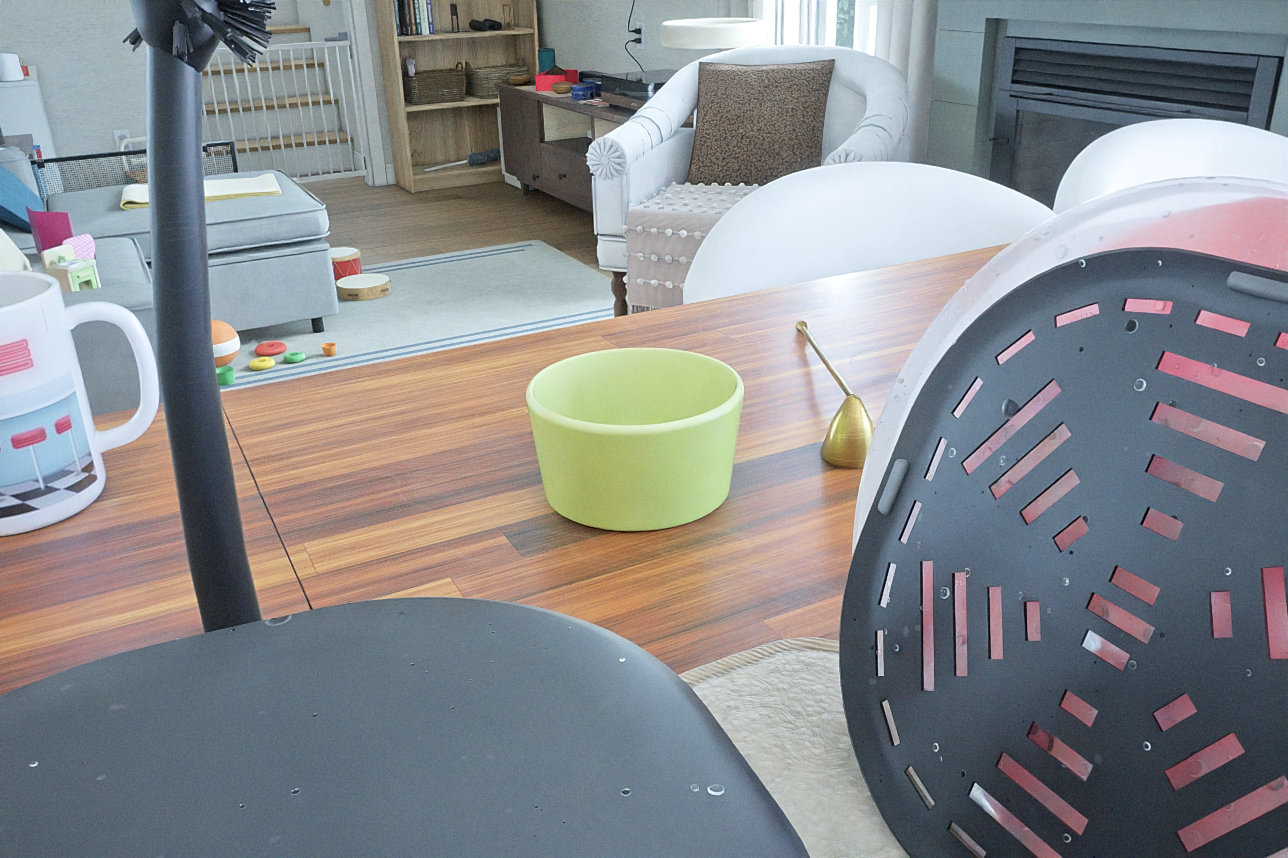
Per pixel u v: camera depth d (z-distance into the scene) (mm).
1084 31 2633
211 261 3398
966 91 2956
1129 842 270
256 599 362
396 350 3490
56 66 5097
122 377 2063
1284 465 255
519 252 4568
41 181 4069
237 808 211
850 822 338
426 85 5648
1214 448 270
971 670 320
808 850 328
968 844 329
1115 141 1292
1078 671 291
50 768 224
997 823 304
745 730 379
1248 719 252
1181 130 1341
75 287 2515
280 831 205
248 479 588
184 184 305
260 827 207
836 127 3150
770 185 1097
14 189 3246
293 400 690
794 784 354
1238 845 249
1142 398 289
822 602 464
